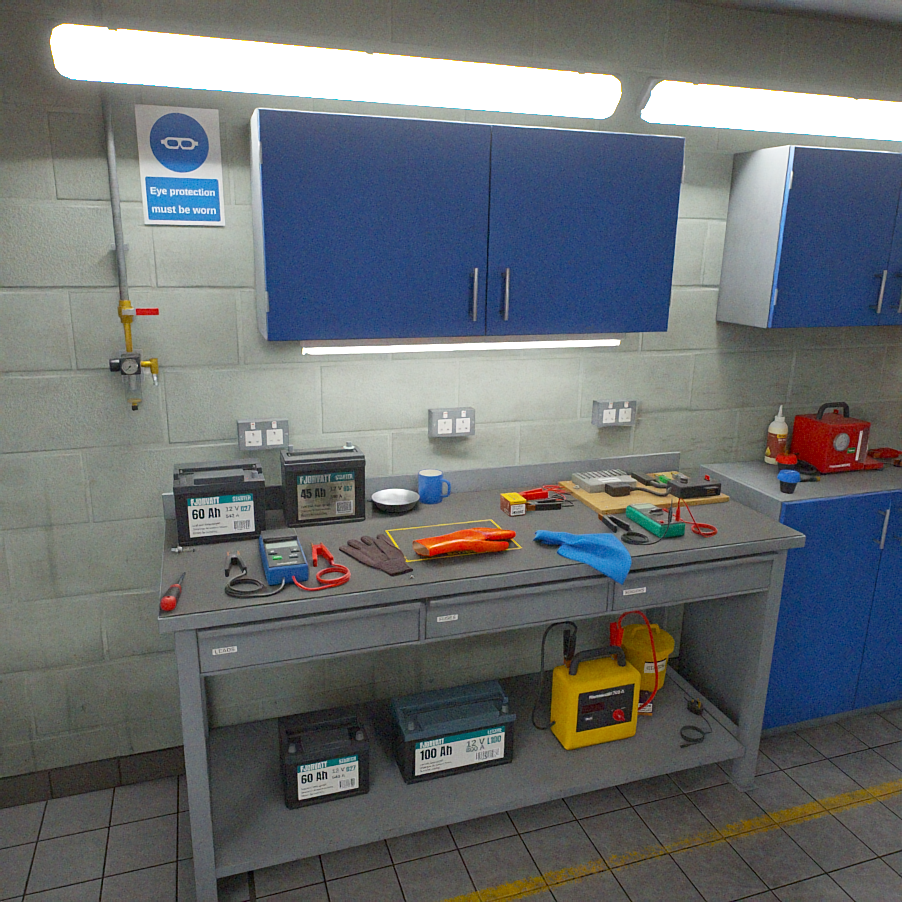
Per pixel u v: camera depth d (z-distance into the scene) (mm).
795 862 2197
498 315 2130
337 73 1929
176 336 2159
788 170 2344
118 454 2191
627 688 2410
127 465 2207
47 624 2253
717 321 2721
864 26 2602
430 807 2162
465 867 2160
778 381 2878
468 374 2470
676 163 2182
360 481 2254
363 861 2173
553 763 2353
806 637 2638
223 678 2474
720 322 2726
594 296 2209
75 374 2103
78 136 1959
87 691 2342
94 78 1808
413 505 2366
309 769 2137
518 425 2579
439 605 1916
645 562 2078
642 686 2728
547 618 2062
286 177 1862
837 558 2586
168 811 2349
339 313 1988
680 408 2768
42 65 1896
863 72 2647
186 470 2132
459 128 1963
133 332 2121
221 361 2216
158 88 1988
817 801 2441
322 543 2062
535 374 2547
